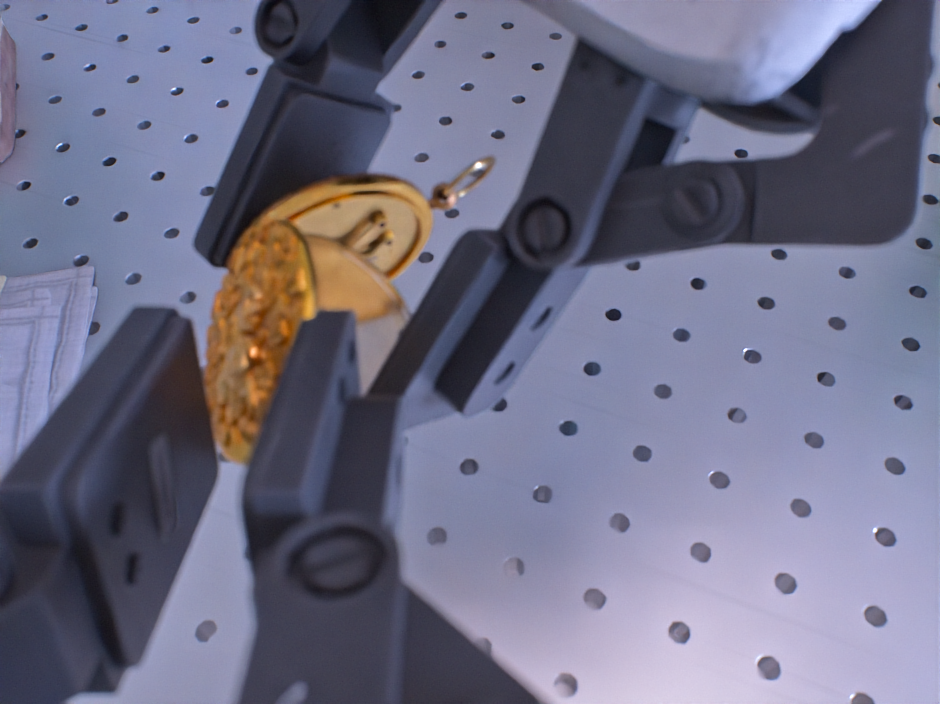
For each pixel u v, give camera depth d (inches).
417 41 15.16
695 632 8.82
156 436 3.88
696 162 4.35
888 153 3.95
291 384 3.63
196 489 4.48
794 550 9.32
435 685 2.67
